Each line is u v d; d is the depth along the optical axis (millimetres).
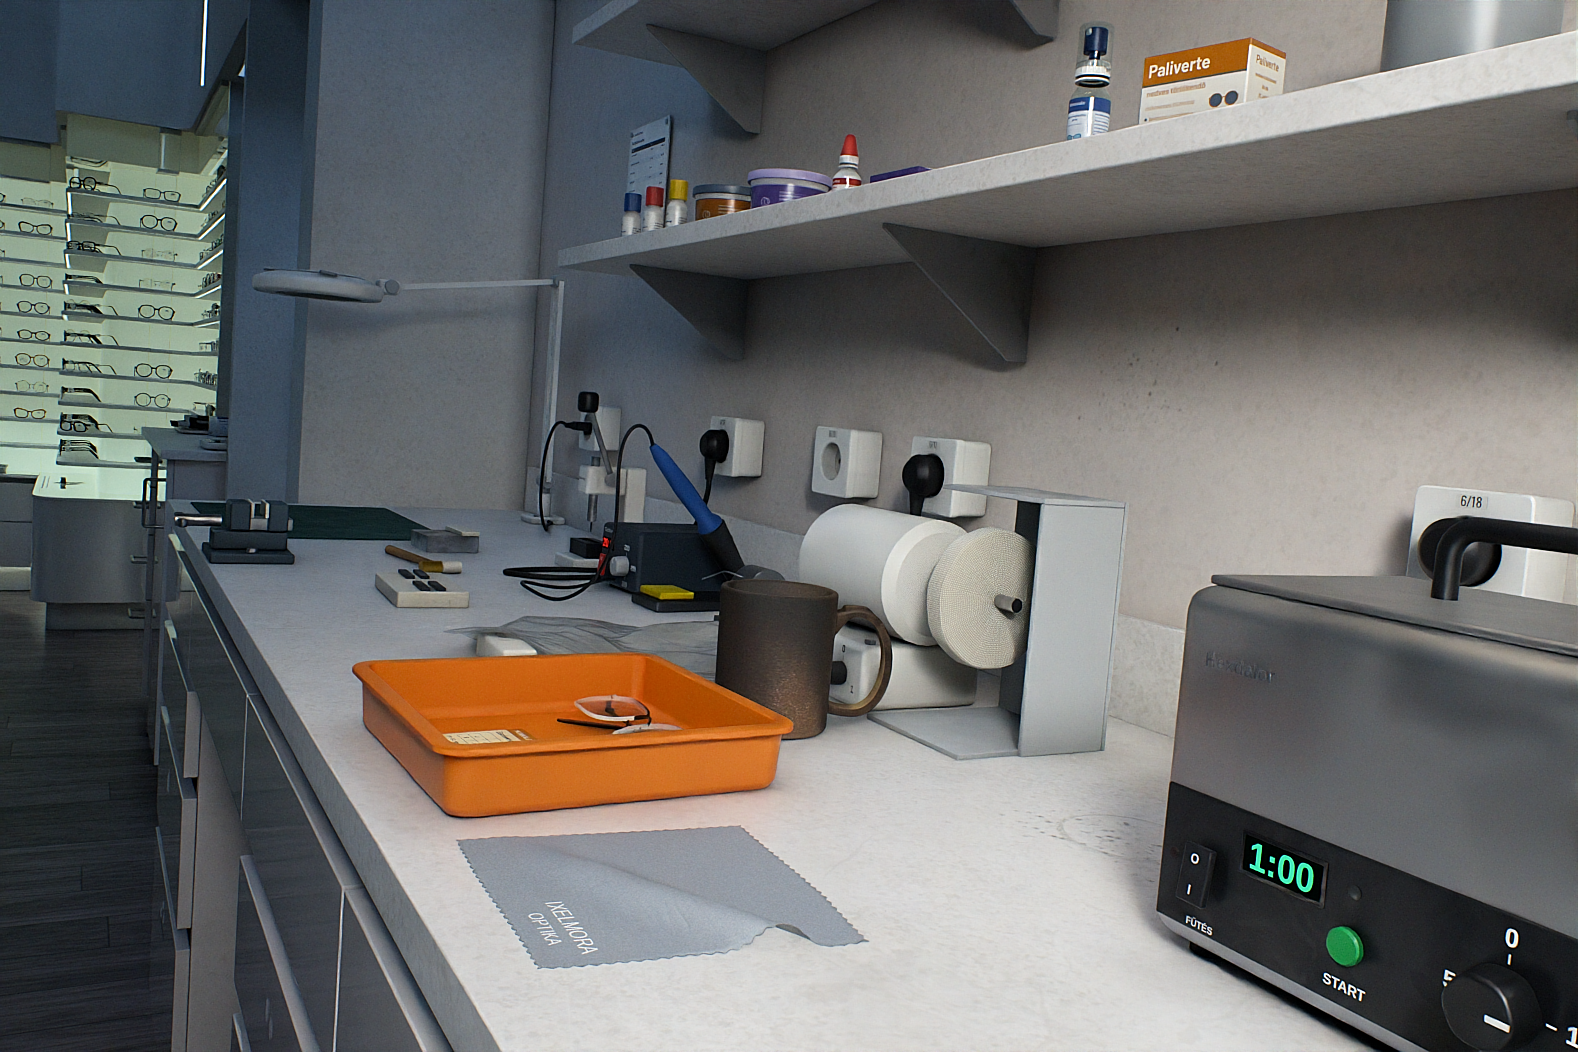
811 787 750
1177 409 972
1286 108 648
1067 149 792
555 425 1944
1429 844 445
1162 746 919
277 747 935
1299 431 874
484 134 2266
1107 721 986
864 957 520
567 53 2241
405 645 1060
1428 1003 442
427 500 2284
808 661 851
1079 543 862
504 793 652
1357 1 846
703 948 514
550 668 866
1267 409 898
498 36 2260
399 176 2204
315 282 1834
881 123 1347
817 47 1471
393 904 570
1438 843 442
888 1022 466
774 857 627
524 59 2287
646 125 1895
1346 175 729
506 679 851
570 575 1501
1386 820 460
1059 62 1103
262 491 3229
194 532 1660
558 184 2260
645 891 552
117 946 2433
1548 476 725
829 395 1422
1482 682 430
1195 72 782
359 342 2200
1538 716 414
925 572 951
